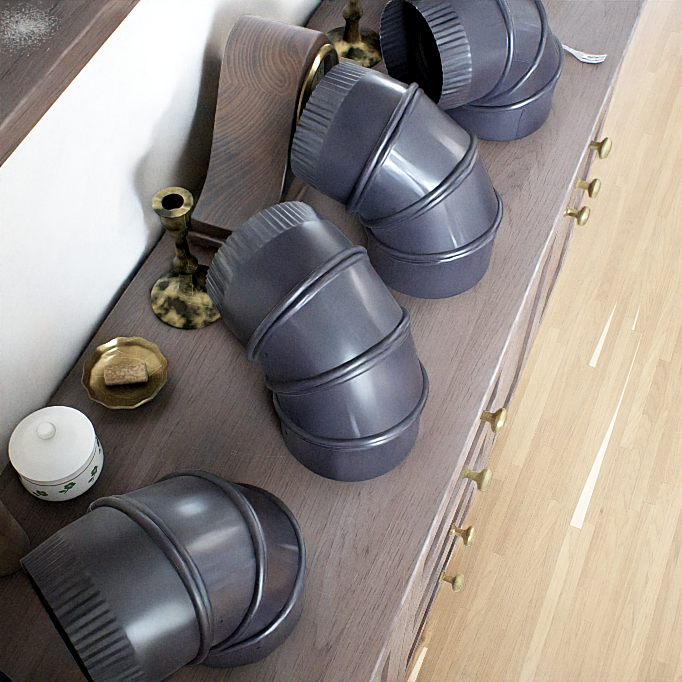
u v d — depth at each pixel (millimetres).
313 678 980
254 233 1014
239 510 895
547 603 1898
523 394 2154
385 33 1315
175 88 1224
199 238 1265
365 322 993
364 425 1019
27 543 1043
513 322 1216
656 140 2575
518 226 1301
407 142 1109
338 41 1475
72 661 989
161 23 1140
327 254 1000
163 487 896
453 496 1407
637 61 2742
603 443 2088
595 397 2150
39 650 995
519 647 1852
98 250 1176
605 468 2056
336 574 1039
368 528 1068
